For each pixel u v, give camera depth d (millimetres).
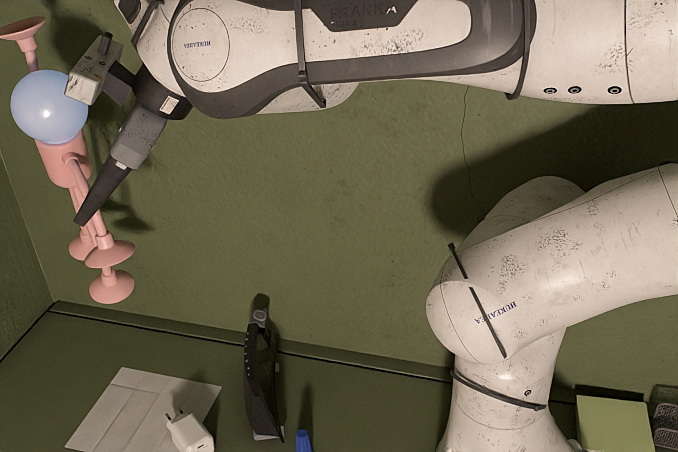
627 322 917
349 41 442
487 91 791
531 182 754
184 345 1110
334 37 444
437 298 640
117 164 629
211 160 953
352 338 1072
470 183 864
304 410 994
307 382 1036
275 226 988
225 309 1113
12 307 1122
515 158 828
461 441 822
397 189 898
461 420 813
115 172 658
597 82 437
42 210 1100
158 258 1089
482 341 621
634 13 406
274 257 1022
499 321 611
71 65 927
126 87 645
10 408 1018
